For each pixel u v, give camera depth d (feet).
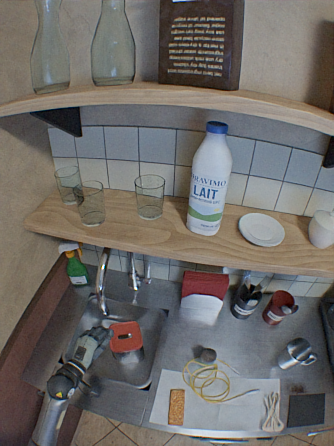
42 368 1.865
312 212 1.915
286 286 2.612
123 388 1.814
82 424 3.177
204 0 0.786
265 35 1.152
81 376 1.556
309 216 1.950
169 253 1.608
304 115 0.867
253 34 1.173
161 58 1.114
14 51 1.197
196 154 1.421
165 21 0.956
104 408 1.621
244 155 1.766
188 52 1.024
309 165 1.659
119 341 2.238
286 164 1.715
